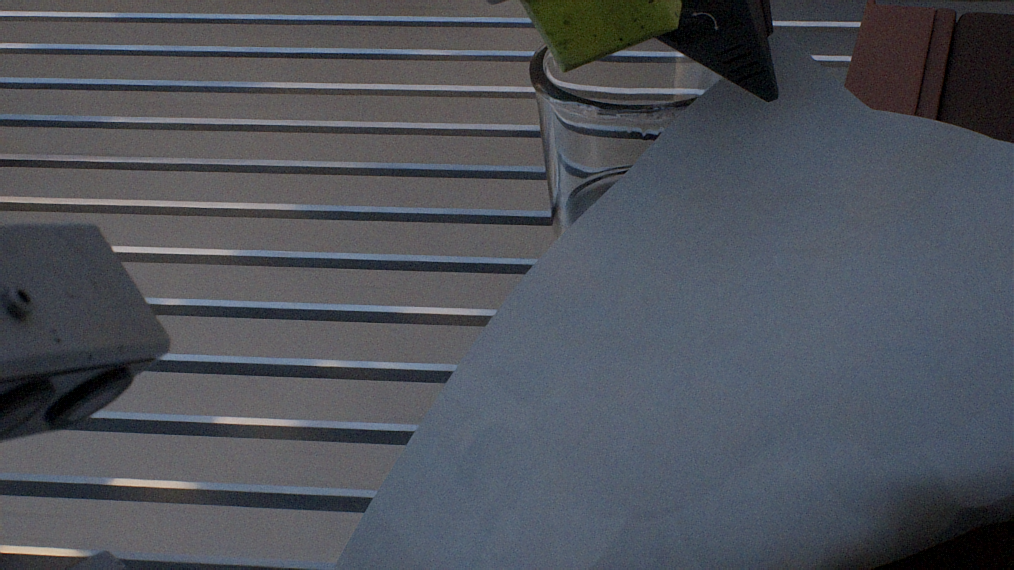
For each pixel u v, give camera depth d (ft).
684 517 1.580
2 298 0.934
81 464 2.073
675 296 1.686
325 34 2.950
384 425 2.107
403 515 1.779
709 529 1.569
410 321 2.305
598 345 1.705
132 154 2.656
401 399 2.143
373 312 2.306
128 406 2.158
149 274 2.391
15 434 1.016
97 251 1.053
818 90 1.820
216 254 2.432
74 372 0.975
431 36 2.926
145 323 1.049
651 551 1.590
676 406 1.620
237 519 1.982
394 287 2.338
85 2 3.096
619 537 1.607
